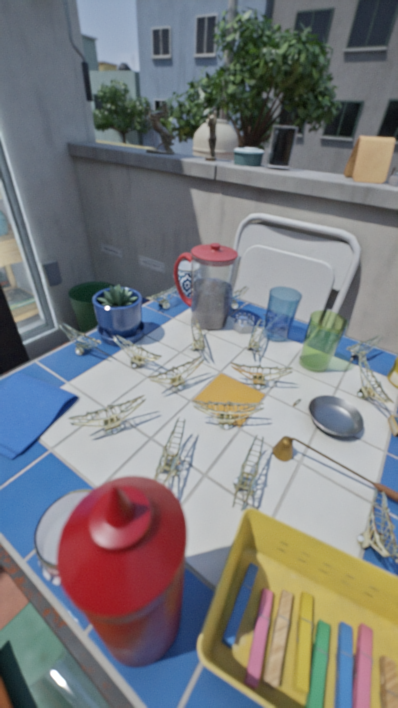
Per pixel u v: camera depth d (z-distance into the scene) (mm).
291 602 313
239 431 490
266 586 323
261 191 1030
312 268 1010
